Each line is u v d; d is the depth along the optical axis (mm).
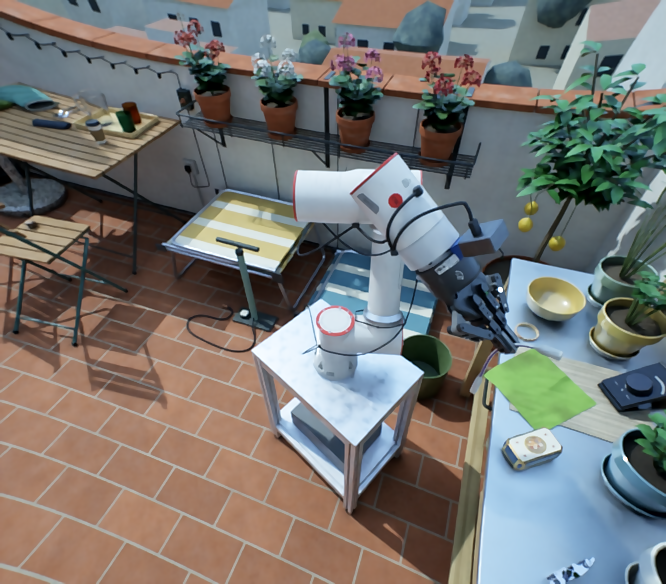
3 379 2064
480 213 2155
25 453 1811
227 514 1617
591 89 1451
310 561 1508
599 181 1390
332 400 1233
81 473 1740
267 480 1701
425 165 1892
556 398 1016
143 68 2268
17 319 2243
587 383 1046
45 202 3011
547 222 2062
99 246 2765
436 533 1565
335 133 2139
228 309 2360
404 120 1965
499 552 800
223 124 2167
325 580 1470
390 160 501
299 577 1477
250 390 1990
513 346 566
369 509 1622
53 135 2231
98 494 1682
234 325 2276
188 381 2031
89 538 1584
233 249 2193
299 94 2068
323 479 1700
